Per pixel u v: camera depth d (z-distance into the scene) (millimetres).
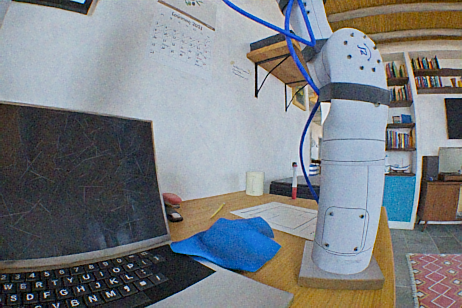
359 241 177
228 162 824
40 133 180
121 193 259
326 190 218
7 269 86
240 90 888
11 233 111
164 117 596
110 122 278
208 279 193
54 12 291
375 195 179
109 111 461
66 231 175
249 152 938
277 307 142
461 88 1101
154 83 564
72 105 380
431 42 1452
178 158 637
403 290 673
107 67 445
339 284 169
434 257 831
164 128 597
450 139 1387
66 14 321
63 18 318
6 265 88
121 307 119
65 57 349
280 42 791
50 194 173
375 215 179
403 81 1764
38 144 175
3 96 228
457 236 918
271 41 841
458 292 326
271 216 497
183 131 653
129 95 504
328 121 218
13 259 100
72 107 381
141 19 505
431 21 1131
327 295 163
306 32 262
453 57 1190
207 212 524
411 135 1771
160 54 572
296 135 1391
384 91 180
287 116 1273
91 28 389
